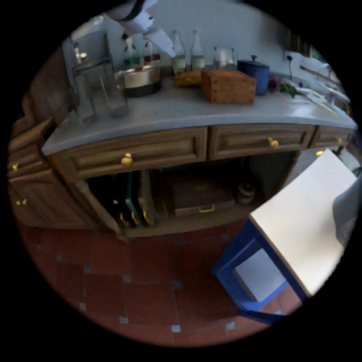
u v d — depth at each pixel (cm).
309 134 48.9
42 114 42.2
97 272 80.0
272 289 51.9
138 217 80.6
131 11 19.0
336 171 33.3
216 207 95.0
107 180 111.8
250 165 117.5
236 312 61.6
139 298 70.6
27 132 41.3
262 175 101.2
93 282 74.1
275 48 62.9
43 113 42.7
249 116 38.7
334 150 62.7
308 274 16.9
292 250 21.1
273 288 52.2
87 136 34.9
